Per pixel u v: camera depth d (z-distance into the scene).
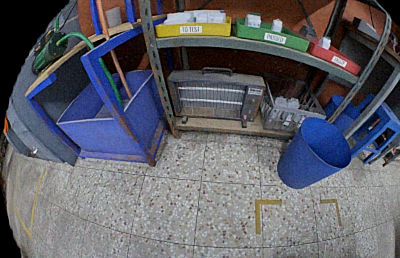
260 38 0.335
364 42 0.304
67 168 0.614
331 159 0.565
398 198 0.661
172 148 0.745
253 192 0.653
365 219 0.588
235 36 0.354
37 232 0.337
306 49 0.338
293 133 0.717
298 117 0.718
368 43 0.283
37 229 0.348
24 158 0.561
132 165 0.674
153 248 0.492
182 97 0.664
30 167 0.543
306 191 0.670
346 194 0.671
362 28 0.275
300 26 0.470
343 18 0.330
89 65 0.201
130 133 0.441
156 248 0.494
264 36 0.327
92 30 0.396
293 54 0.346
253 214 0.600
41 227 0.372
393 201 0.648
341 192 0.677
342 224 0.580
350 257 0.481
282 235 0.556
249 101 0.594
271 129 0.705
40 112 0.283
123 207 0.562
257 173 0.705
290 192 0.663
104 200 0.563
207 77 0.517
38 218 0.390
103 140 0.520
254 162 0.737
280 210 0.615
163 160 0.704
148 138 0.642
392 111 0.502
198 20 0.322
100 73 0.241
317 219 0.596
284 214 0.606
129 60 0.664
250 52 0.655
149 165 0.683
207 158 0.729
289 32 0.430
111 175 0.633
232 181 0.674
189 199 0.615
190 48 0.644
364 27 0.263
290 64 0.685
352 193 0.676
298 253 0.514
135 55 0.642
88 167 0.639
